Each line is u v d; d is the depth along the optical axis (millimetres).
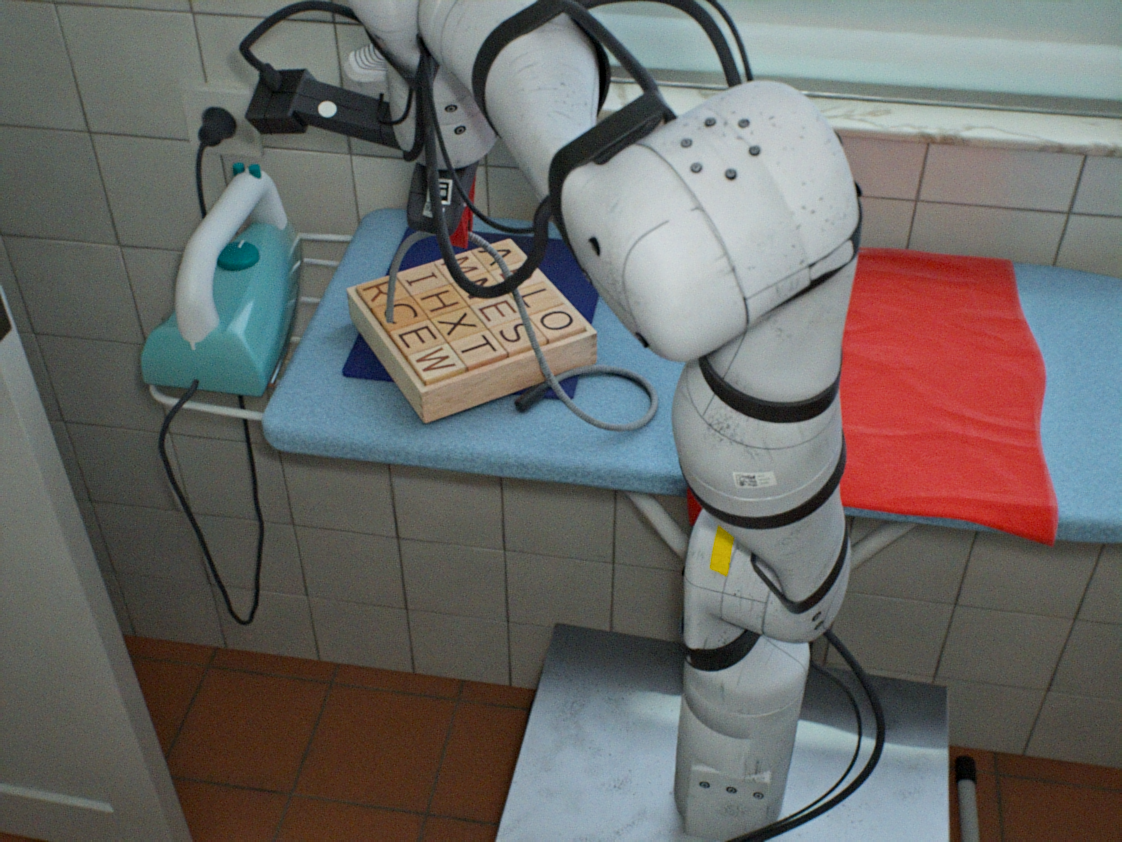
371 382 1236
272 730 2000
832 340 620
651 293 521
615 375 1242
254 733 1997
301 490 1844
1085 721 1884
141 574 2027
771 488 703
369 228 1431
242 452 1813
